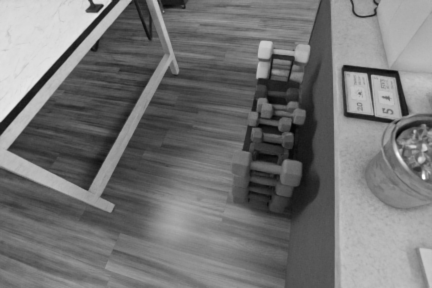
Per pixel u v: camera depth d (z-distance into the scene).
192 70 1.833
